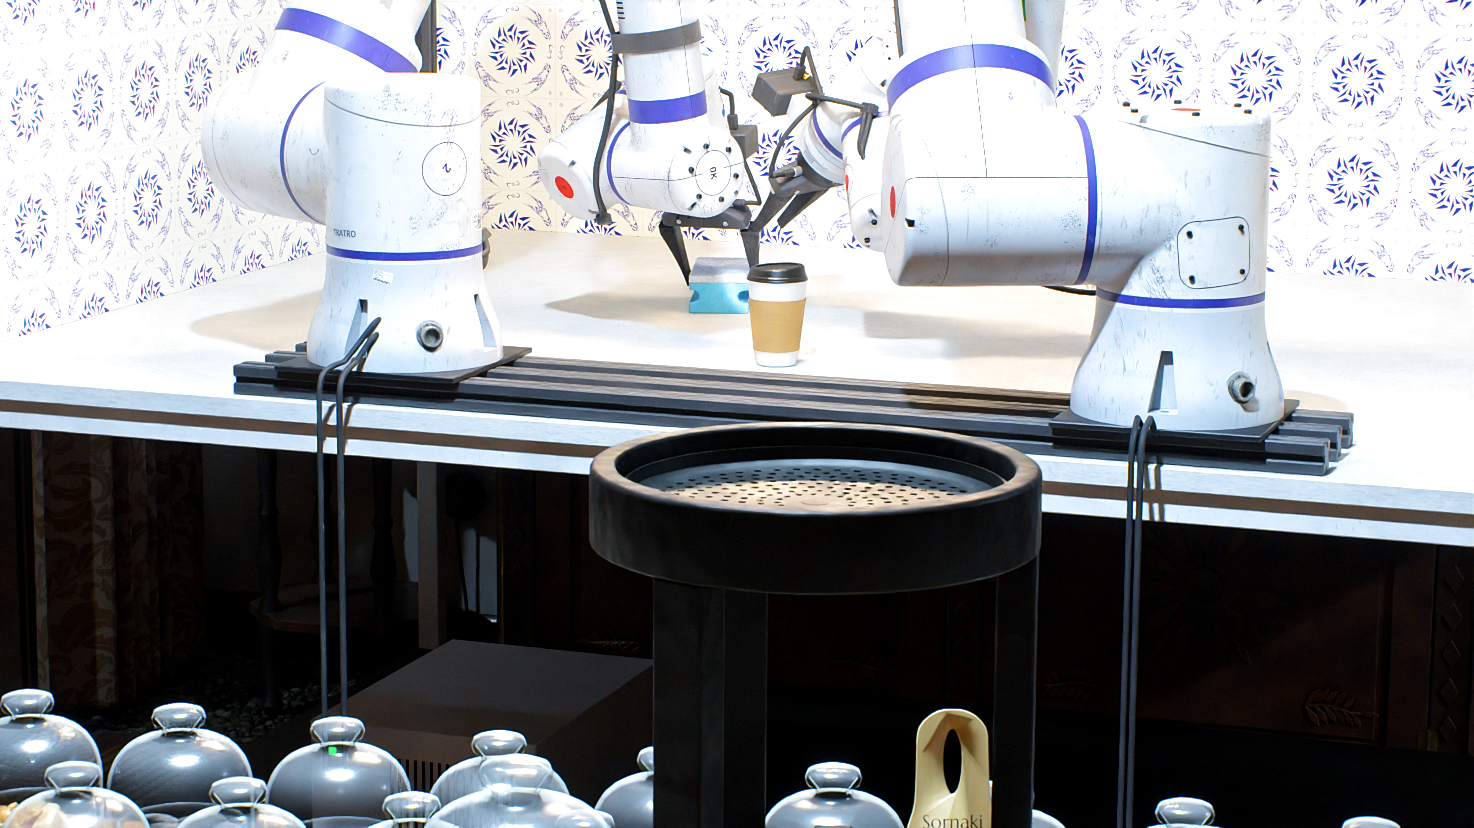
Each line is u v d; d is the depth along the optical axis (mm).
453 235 3279
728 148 3564
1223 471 2997
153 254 3953
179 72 3981
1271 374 3046
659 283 4117
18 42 3638
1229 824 3948
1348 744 4286
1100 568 4535
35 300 3709
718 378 3306
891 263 3039
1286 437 3001
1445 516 2943
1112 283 3027
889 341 3695
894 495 1494
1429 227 4184
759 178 4476
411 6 3459
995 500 1409
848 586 1382
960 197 2953
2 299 3644
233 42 4104
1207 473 2999
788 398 3210
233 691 5350
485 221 4625
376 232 3258
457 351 3278
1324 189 4220
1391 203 4195
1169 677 4532
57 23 3711
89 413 3398
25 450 5033
